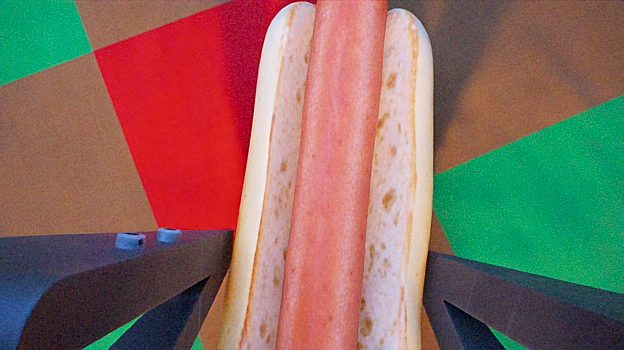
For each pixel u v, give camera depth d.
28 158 0.134
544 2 0.148
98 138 0.136
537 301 0.068
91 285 0.051
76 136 0.135
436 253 0.110
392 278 0.104
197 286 0.098
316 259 0.096
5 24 0.141
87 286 0.050
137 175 0.134
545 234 0.135
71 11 0.142
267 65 0.110
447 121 0.140
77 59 0.140
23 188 0.132
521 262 0.133
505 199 0.136
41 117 0.136
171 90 0.139
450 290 0.098
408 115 0.107
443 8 0.146
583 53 0.145
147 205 0.133
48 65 0.139
